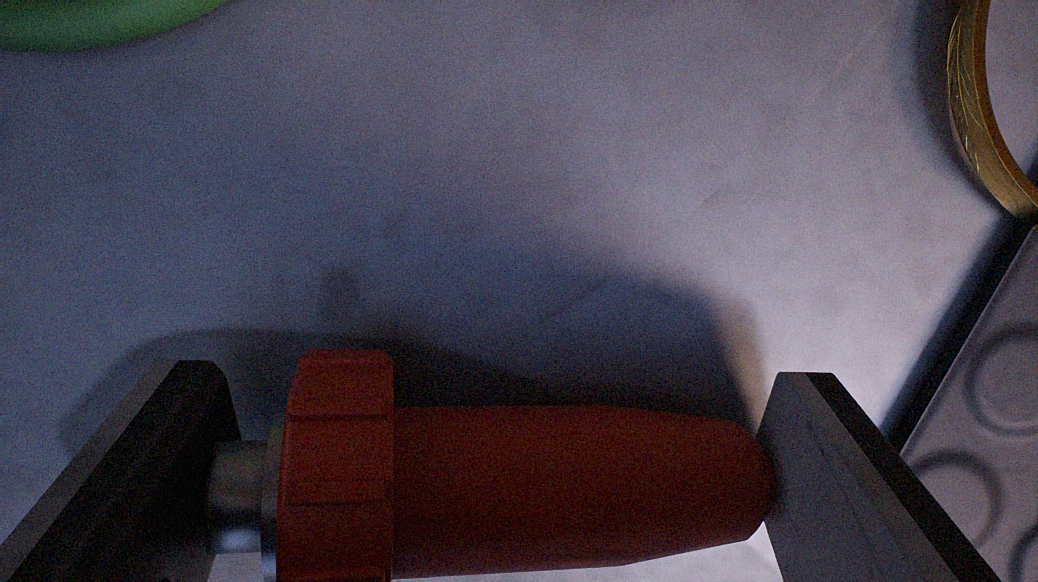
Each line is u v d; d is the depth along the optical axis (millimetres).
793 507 89
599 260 104
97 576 61
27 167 101
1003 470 106
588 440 86
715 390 107
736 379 107
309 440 73
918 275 106
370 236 103
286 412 76
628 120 102
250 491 79
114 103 100
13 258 102
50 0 91
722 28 101
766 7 101
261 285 104
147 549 70
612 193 103
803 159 103
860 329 107
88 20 91
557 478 83
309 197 102
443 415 87
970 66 95
